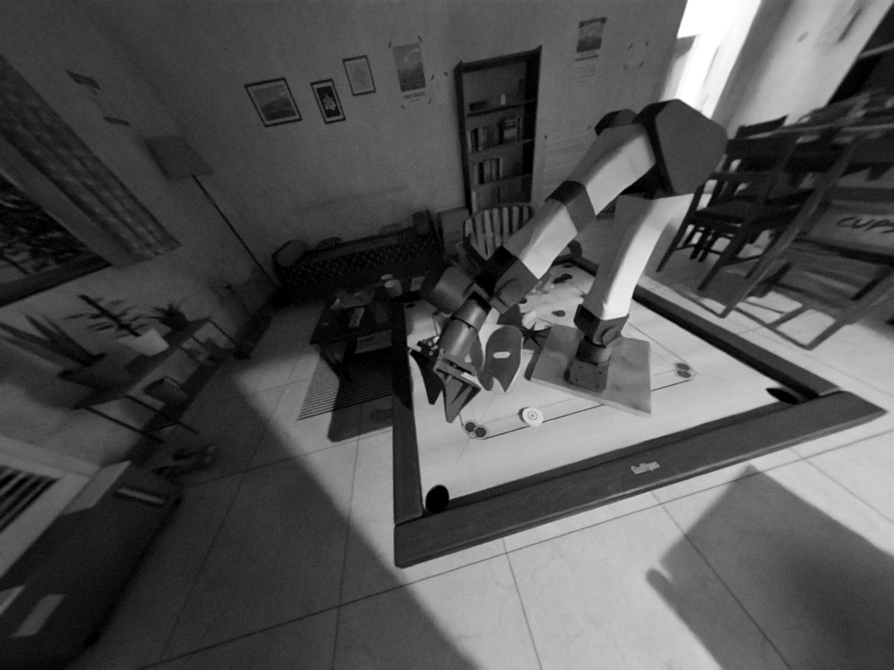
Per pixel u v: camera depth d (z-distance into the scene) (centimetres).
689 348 54.2
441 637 69.0
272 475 116.0
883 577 64.5
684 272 192.2
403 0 196.9
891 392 99.3
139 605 85.9
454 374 32.4
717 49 462.9
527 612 69.9
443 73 228.2
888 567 65.6
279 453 124.8
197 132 219.4
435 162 271.3
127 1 172.4
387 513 95.4
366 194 277.0
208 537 99.4
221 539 98.0
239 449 130.9
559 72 244.9
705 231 191.1
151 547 100.1
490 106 239.5
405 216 300.4
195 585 87.7
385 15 199.8
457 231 293.5
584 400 48.5
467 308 35.8
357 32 202.3
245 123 222.0
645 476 35.3
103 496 86.2
